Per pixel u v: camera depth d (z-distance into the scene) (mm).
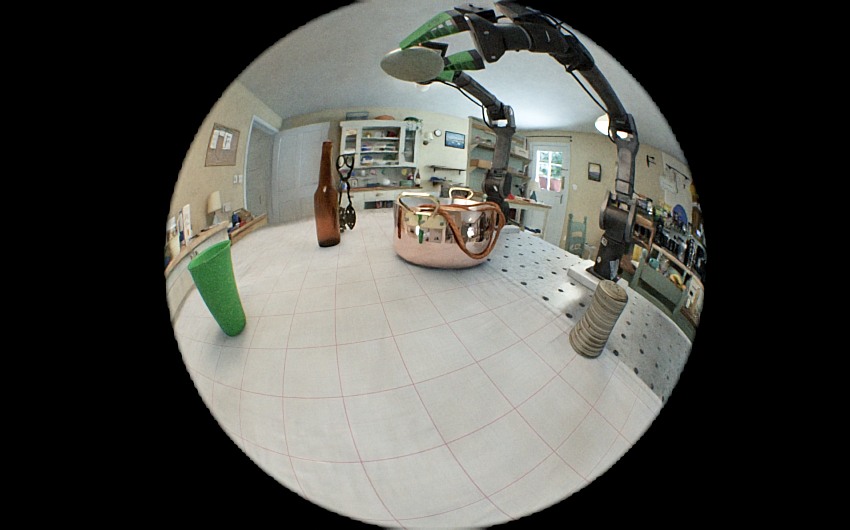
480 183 2171
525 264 363
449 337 183
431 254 302
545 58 547
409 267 322
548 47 56
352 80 1211
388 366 144
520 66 834
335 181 2534
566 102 1174
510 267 346
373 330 183
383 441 77
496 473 51
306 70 651
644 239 1093
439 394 121
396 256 361
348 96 1631
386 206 2728
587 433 54
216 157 404
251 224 1007
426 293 254
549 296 255
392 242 433
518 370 140
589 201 2144
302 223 619
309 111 1715
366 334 176
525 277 310
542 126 2325
